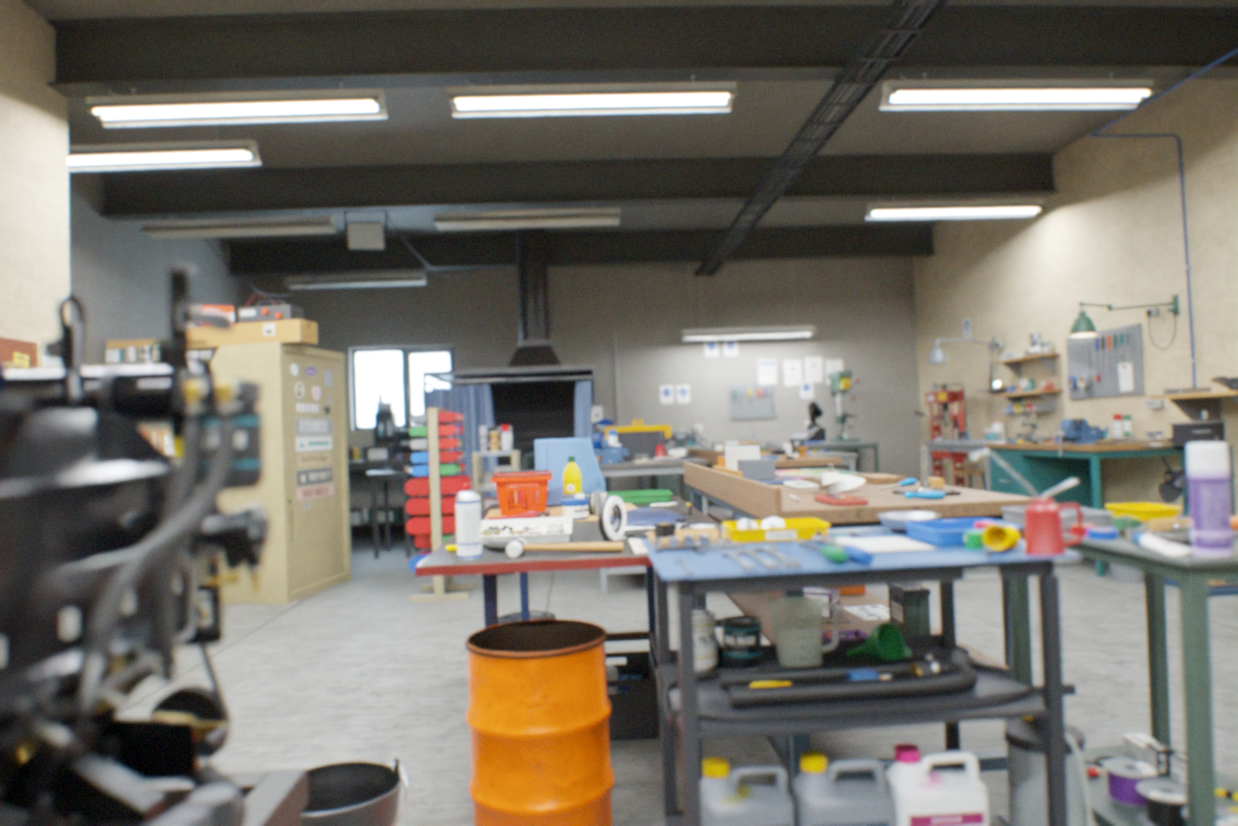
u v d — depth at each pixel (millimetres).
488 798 2054
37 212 4126
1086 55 4598
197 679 3960
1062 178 7030
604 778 2127
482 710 2071
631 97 4414
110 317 6775
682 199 6918
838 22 4528
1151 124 5902
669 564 1689
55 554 934
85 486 999
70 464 1004
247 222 6765
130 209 6745
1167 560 1530
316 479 6263
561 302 10023
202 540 1181
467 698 3541
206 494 1076
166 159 5042
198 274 8433
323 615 5349
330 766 2284
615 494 3903
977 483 8786
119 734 1298
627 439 6435
